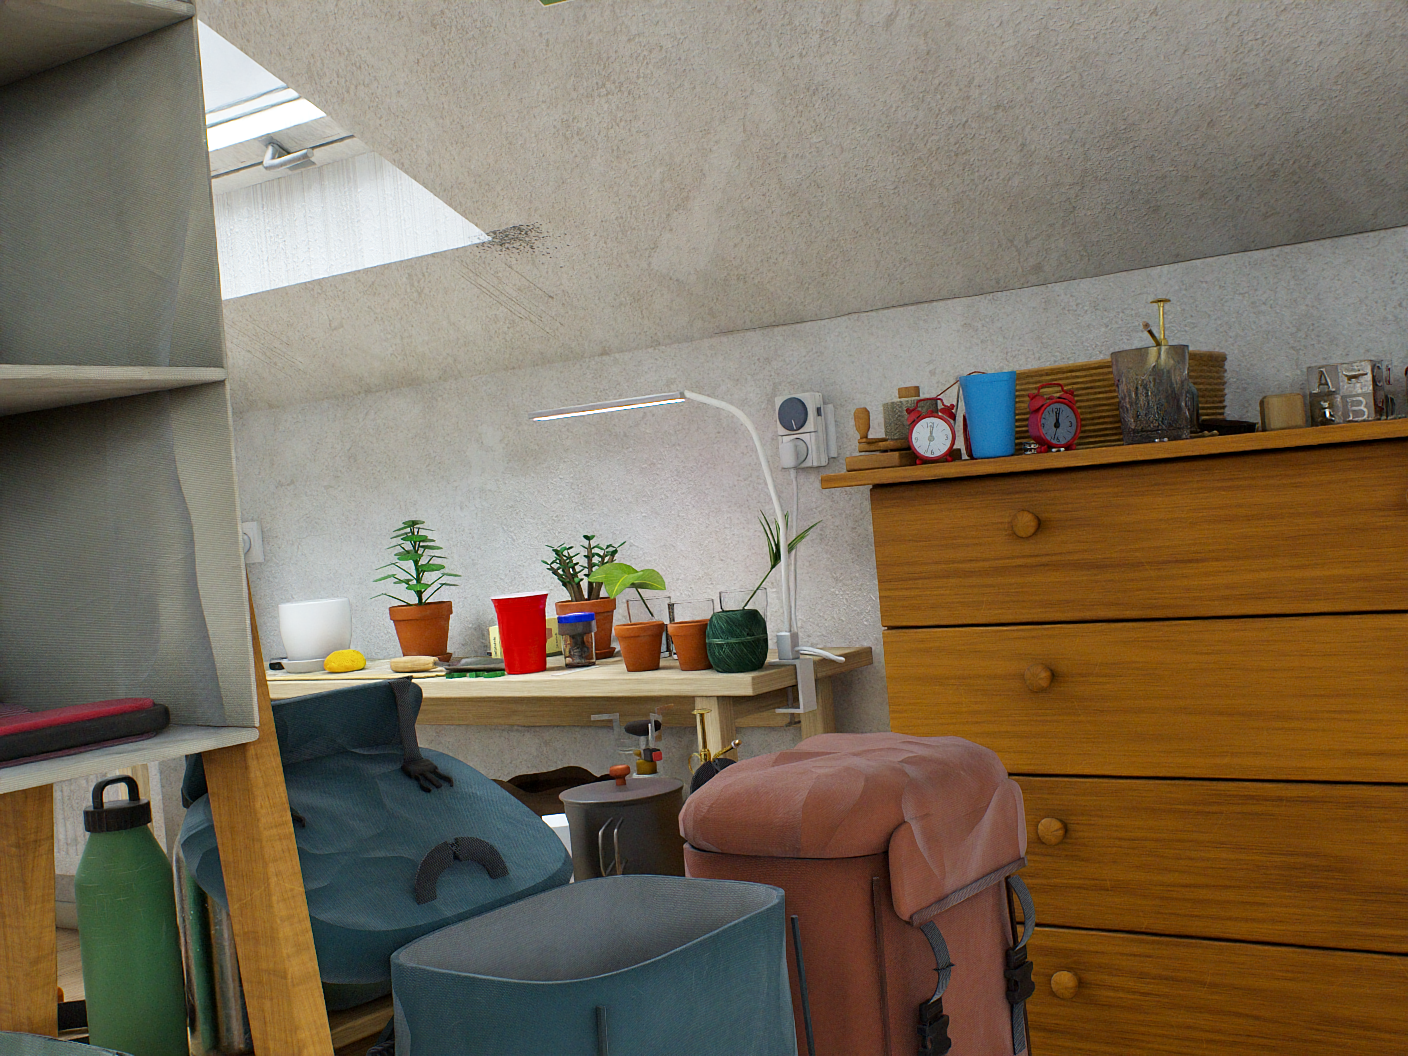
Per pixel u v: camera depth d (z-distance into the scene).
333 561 3.250
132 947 1.270
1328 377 1.999
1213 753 1.863
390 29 2.044
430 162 2.325
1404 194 2.011
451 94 2.156
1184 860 1.891
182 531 0.910
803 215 2.290
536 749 2.975
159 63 0.895
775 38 1.932
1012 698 2.001
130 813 1.283
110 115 0.922
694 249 2.431
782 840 1.306
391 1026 1.181
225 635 0.895
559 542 2.911
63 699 0.985
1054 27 1.830
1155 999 1.922
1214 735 1.861
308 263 2.744
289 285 2.776
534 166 2.289
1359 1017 1.790
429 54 2.080
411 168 2.350
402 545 3.137
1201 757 1.871
